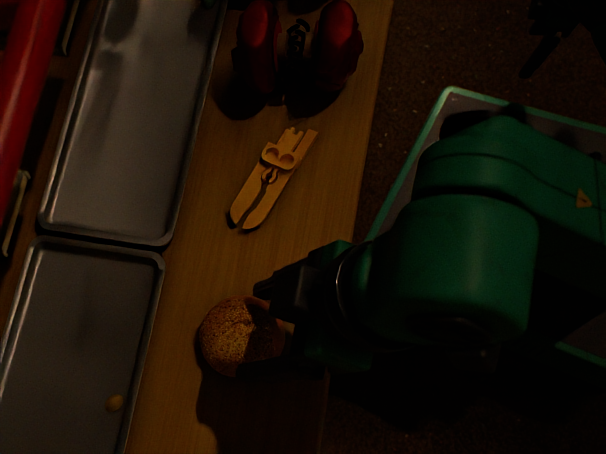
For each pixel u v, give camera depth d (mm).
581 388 1299
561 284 1214
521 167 392
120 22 809
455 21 1687
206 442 645
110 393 674
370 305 422
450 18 1692
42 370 696
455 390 1434
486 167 389
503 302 363
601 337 1189
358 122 712
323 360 481
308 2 768
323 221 687
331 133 714
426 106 1636
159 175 737
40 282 727
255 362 577
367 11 749
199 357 671
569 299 1216
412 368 1463
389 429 1436
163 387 669
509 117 403
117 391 673
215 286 689
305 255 680
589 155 432
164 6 802
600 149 1284
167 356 677
